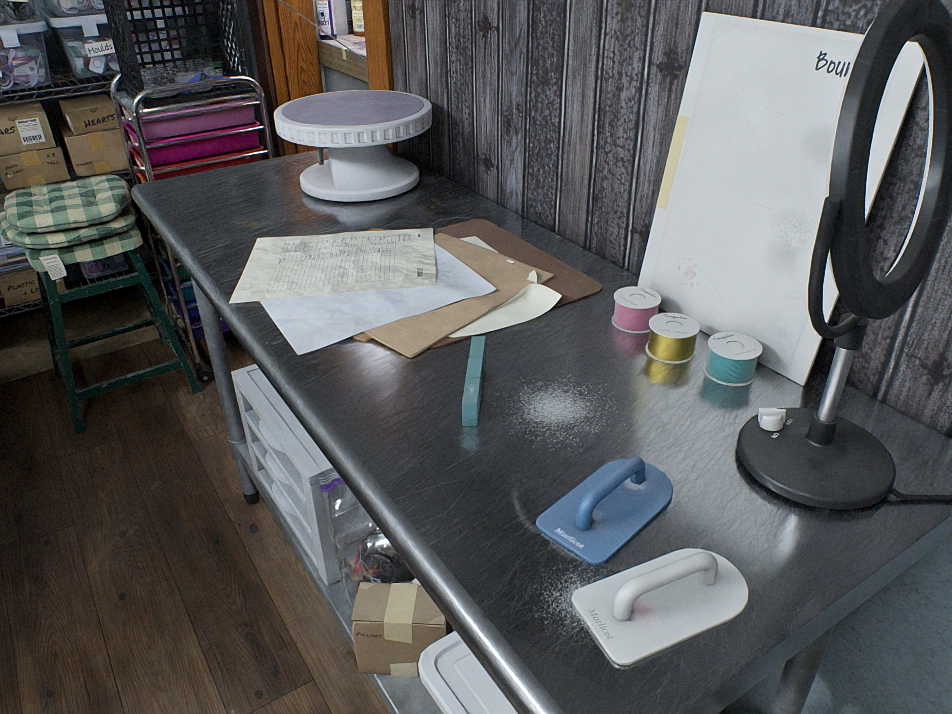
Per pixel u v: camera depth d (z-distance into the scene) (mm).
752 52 906
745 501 753
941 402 850
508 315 1081
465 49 1446
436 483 784
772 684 1256
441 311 1085
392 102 1530
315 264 1234
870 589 688
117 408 2423
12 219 2039
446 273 1184
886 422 859
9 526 1974
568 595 657
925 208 701
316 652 1633
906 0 555
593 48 1152
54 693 1555
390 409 897
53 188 2218
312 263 1239
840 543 703
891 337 878
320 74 2509
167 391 2502
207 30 2331
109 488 2096
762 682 1277
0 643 1662
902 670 1018
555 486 777
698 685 580
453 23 1455
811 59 846
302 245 1314
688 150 1010
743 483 776
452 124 1574
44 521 1988
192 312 2443
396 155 1756
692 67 983
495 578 674
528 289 1123
